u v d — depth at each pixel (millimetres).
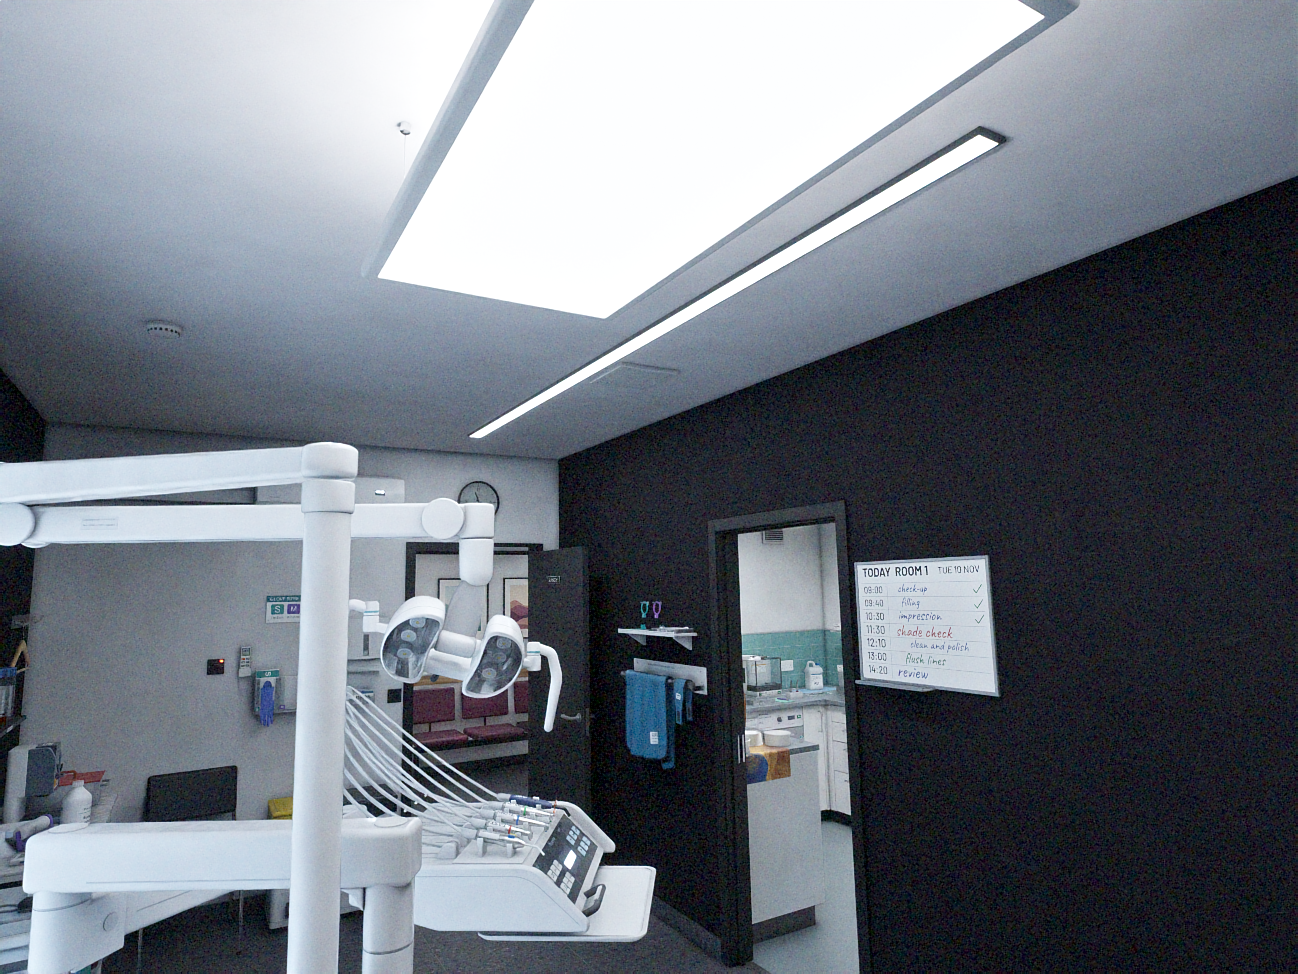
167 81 1440
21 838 2738
